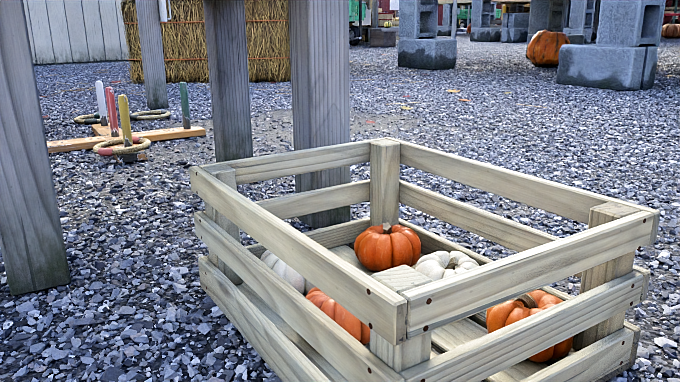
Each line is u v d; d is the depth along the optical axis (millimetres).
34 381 526
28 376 538
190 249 835
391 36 6683
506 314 521
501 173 623
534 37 3646
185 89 1607
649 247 816
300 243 431
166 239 875
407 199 779
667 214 935
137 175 1228
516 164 1288
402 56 3863
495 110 2044
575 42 4232
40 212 675
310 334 444
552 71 3465
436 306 355
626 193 1066
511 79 3044
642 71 2498
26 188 661
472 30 7943
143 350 579
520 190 603
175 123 1878
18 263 677
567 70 2718
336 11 810
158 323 622
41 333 604
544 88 2619
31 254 682
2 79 621
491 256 795
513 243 625
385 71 3583
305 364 473
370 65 4082
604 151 1387
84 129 1785
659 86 2647
